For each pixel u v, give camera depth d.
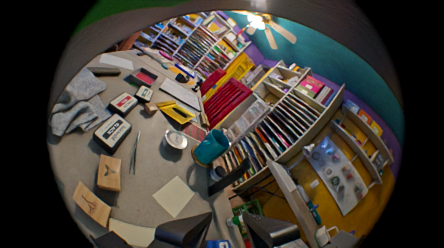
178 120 0.380
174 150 0.276
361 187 0.386
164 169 0.224
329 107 0.889
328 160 0.904
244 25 1.838
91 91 0.125
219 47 2.094
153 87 0.439
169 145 0.267
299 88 1.304
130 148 0.186
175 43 1.952
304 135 1.025
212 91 3.032
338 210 0.504
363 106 0.653
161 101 0.417
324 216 0.602
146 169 0.187
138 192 0.137
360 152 0.529
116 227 0.050
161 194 0.171
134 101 0.263
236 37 2.120
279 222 0.052
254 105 1.713
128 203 0.105
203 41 1.918
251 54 2.625
